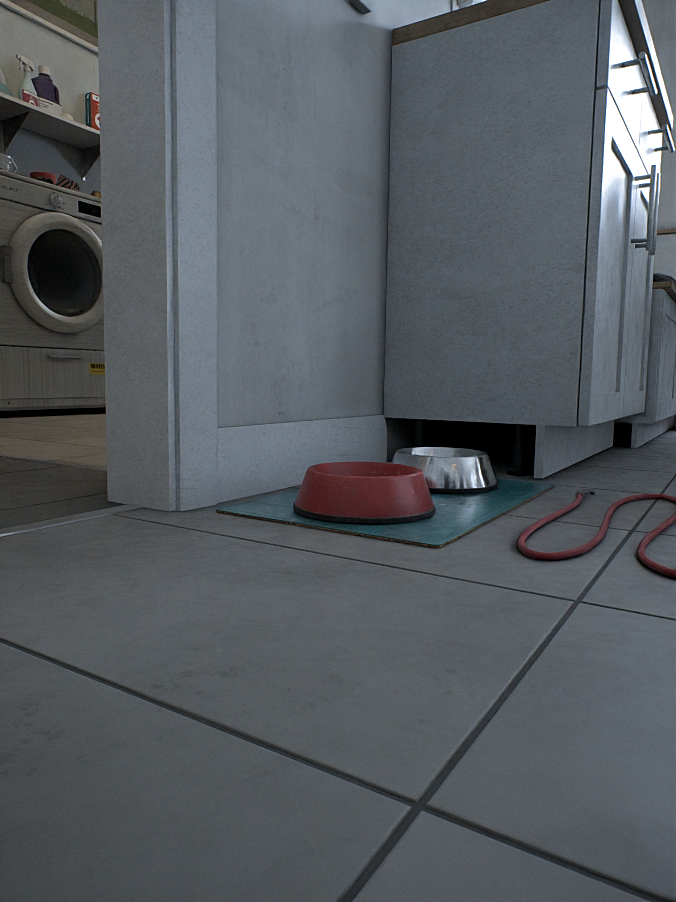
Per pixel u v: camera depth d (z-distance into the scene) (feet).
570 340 3.720
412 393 4.275
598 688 1.244
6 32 10.951
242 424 3.173
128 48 2.710
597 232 3.603
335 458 3.855
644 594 1.803
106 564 2.007
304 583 1.852
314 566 2.021
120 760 0.987
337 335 3.850
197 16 2.682
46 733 1.058
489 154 3.882
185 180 2.697
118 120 2.775
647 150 4.867
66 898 0.726
